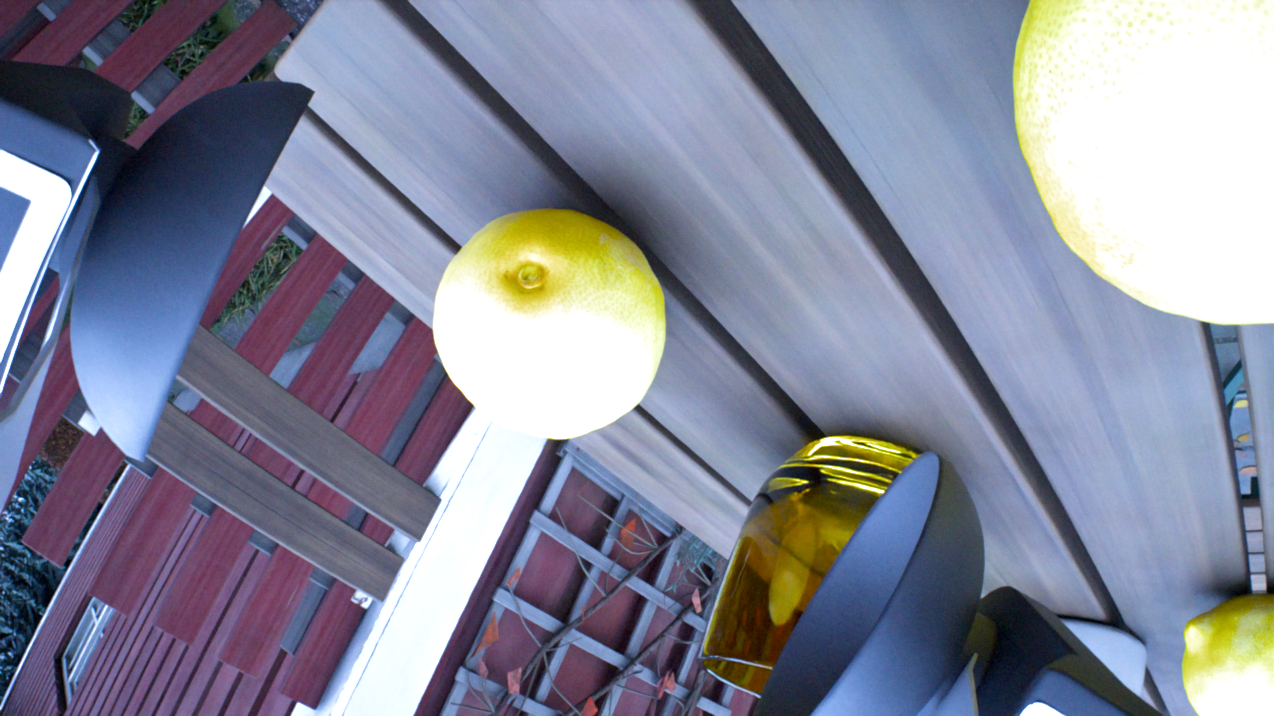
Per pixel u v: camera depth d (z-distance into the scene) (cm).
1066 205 8.2
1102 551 26.1
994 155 14.3
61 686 278.0
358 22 17.4
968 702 5.8
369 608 118.1
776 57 14.4
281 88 6.0
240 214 5.2
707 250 20.3
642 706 154.8
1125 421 19.4
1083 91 7.2
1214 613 24.0
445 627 123.2
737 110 15.9
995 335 18.7
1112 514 23.6
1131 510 23.0
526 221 18.1
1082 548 28.8
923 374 21.2
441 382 139.0
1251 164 6.1
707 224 19.4
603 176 19.3
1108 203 7.5
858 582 9.9
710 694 172.5
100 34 93.7
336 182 24.2
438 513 125.4
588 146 18.5
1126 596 28.6
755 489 32.5
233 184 5.2
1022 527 26.7
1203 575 24.8
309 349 272.1
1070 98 7.4
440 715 119.6
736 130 16.4
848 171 17.6
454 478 128.4
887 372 21.8
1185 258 7.2
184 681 160.7
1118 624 33.3
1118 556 26.0
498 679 131.4
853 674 6.3
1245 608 23.0
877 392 22.9
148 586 239.1
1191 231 6.9
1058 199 8.4
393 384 126.3
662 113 16.7
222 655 98.8
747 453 29.8
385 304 126.6
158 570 241.1
